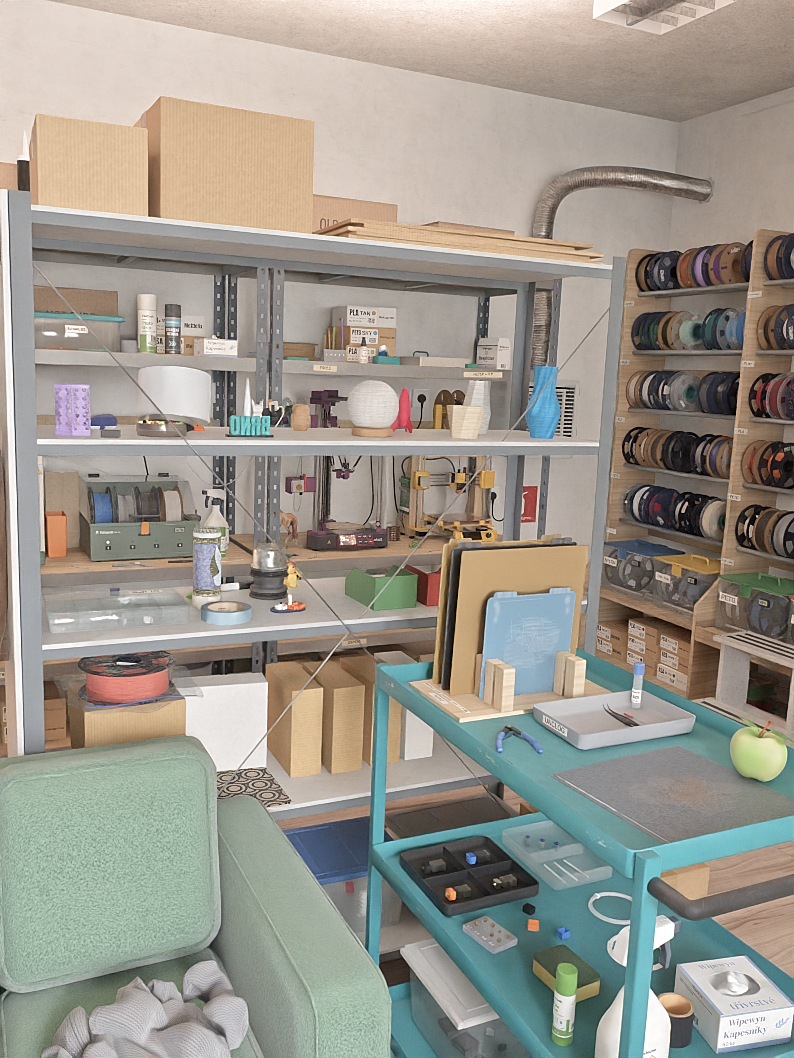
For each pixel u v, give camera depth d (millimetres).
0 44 3322
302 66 3782
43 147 1642
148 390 1999
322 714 2213
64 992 1522
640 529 4872
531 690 1735
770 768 1381
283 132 1813
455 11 3308
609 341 2158
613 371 2177
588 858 1881
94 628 1859
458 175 4152
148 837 1571
